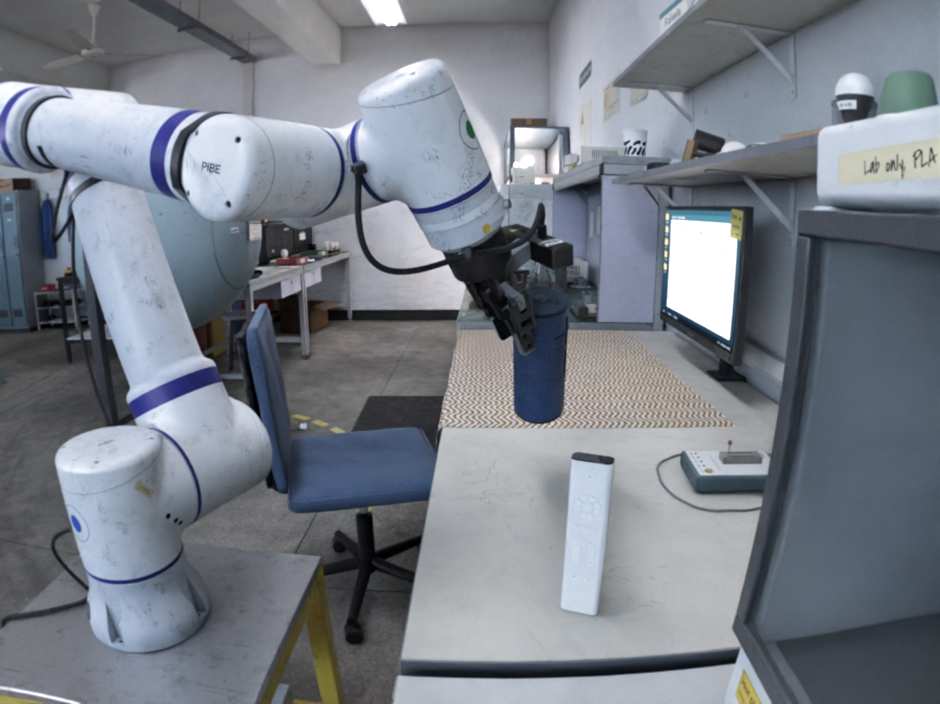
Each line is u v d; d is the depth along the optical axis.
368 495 1.458
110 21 4.249
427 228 0.625
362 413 3.388
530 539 0.716
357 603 1.564
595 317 2.163
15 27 3.981
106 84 5.603
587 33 3.430
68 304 6.103
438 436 1.179
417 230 6.095
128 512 0.652
